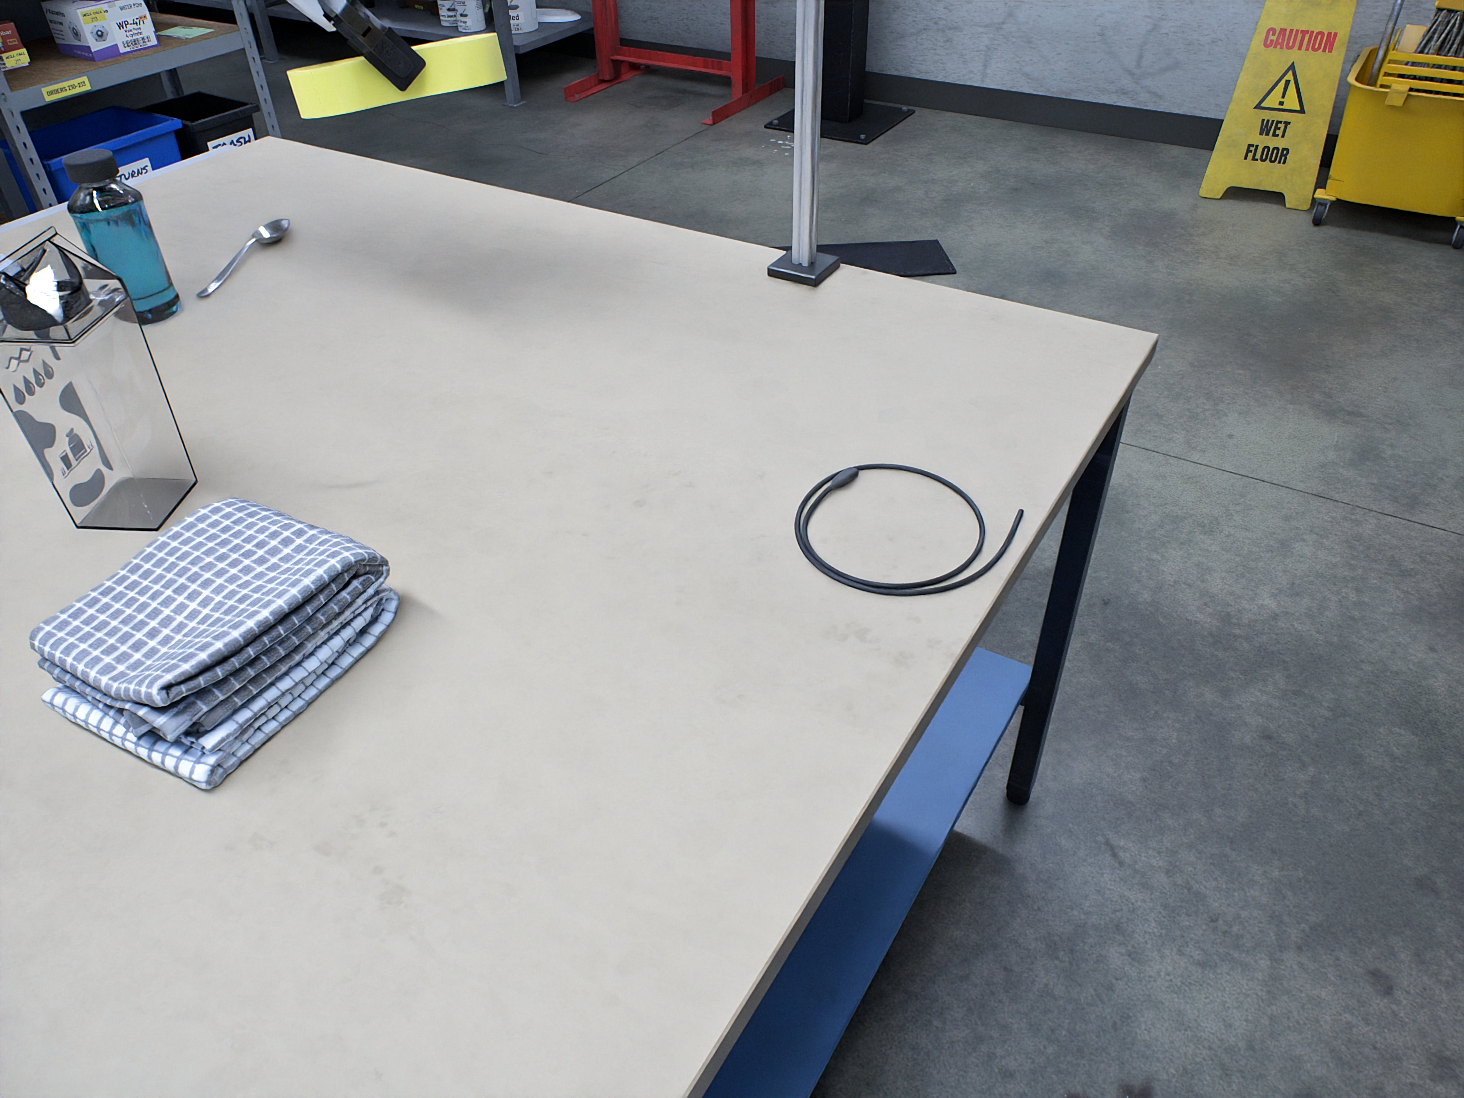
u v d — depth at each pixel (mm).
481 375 1004
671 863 578
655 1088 485
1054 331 1042
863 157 3477
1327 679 1617
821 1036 979
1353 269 2726
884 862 1122
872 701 667
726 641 713
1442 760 1491
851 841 600
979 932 1304
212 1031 512
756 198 3220
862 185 3281
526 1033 507
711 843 588
